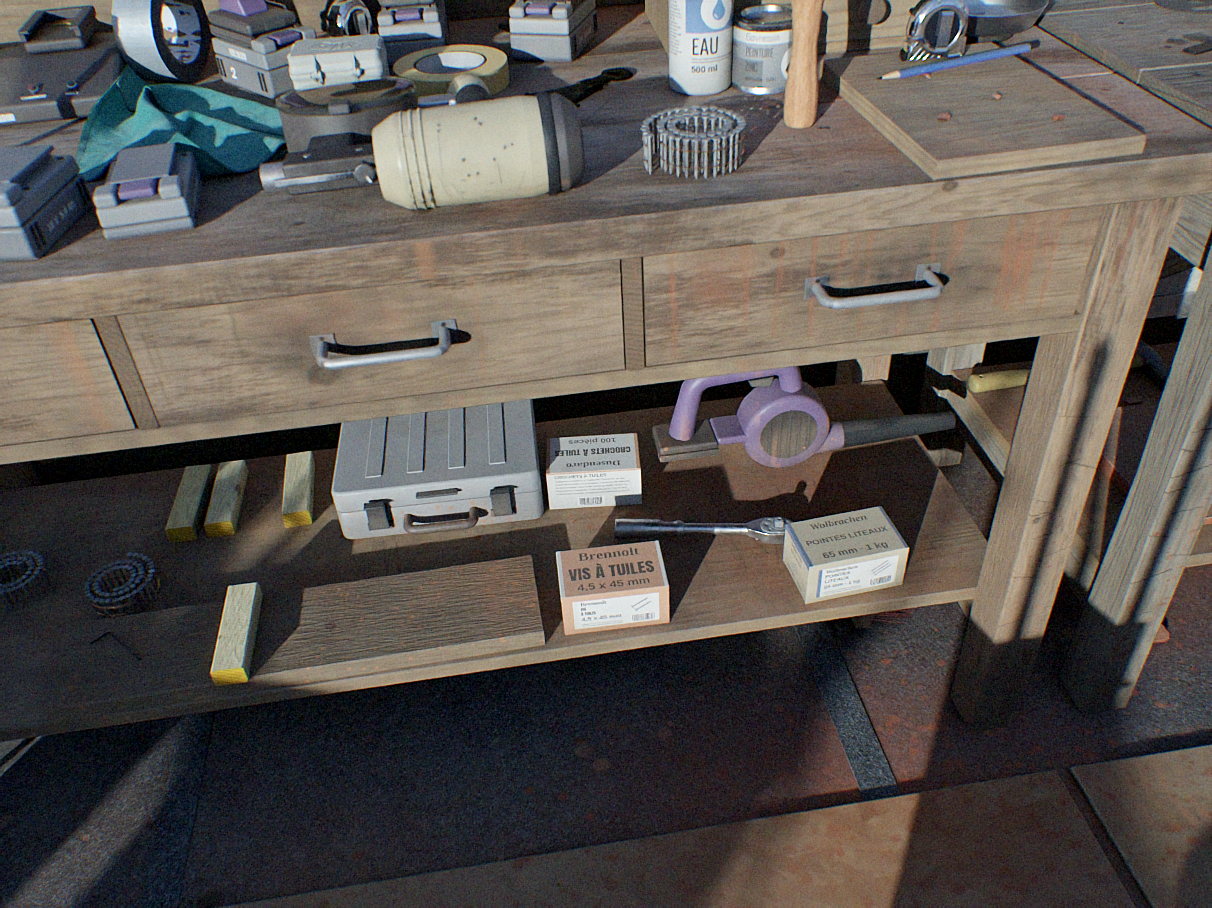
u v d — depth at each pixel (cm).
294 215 91.9
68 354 90.2
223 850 137.4
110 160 100.0
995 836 132.9
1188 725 146.0
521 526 152.5
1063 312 103.9
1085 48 120.8
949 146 92.8
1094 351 107.2
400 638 132.5
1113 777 138.8
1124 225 98.2
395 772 145.8
